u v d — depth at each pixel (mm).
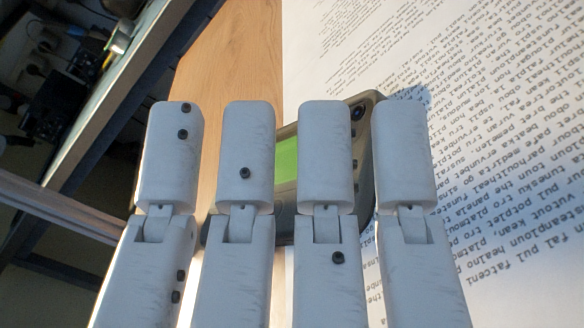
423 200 101
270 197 105
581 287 116
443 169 175
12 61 1653
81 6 1524
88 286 1432
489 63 182
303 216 103
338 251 92
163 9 782
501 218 145
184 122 112
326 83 289
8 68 1672
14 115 1743
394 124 110
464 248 151
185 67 693
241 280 89
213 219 103
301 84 319
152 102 1816
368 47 268
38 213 395
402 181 103
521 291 129
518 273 132
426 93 205
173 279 91
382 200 104
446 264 90
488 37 190
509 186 148
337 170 105
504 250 139
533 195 140
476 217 153
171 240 97
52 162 1215
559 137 142
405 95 217
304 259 92
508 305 130
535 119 152
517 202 143
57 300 1437
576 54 152
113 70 1015
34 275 1433
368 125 209
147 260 93
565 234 126
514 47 176
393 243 95
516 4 186
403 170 105
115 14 1257
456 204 162
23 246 1280
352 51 282
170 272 92
